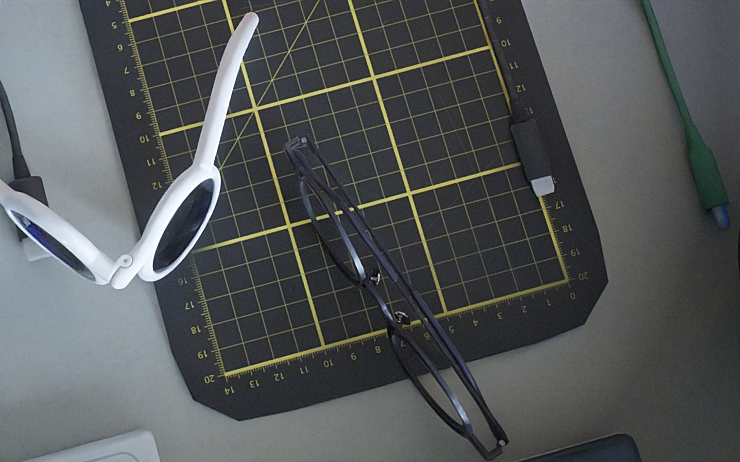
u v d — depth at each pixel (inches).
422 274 28.49
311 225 28.74
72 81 29.56
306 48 29.55
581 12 29.73
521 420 27.93
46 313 28.51
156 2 29.81
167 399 28.11
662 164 29.00
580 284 28.40
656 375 28.08
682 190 28.88
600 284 28.39
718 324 28.28
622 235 28.69
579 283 28.41
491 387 28.07
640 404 27.96
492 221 28.70
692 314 28.33
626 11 29.72
